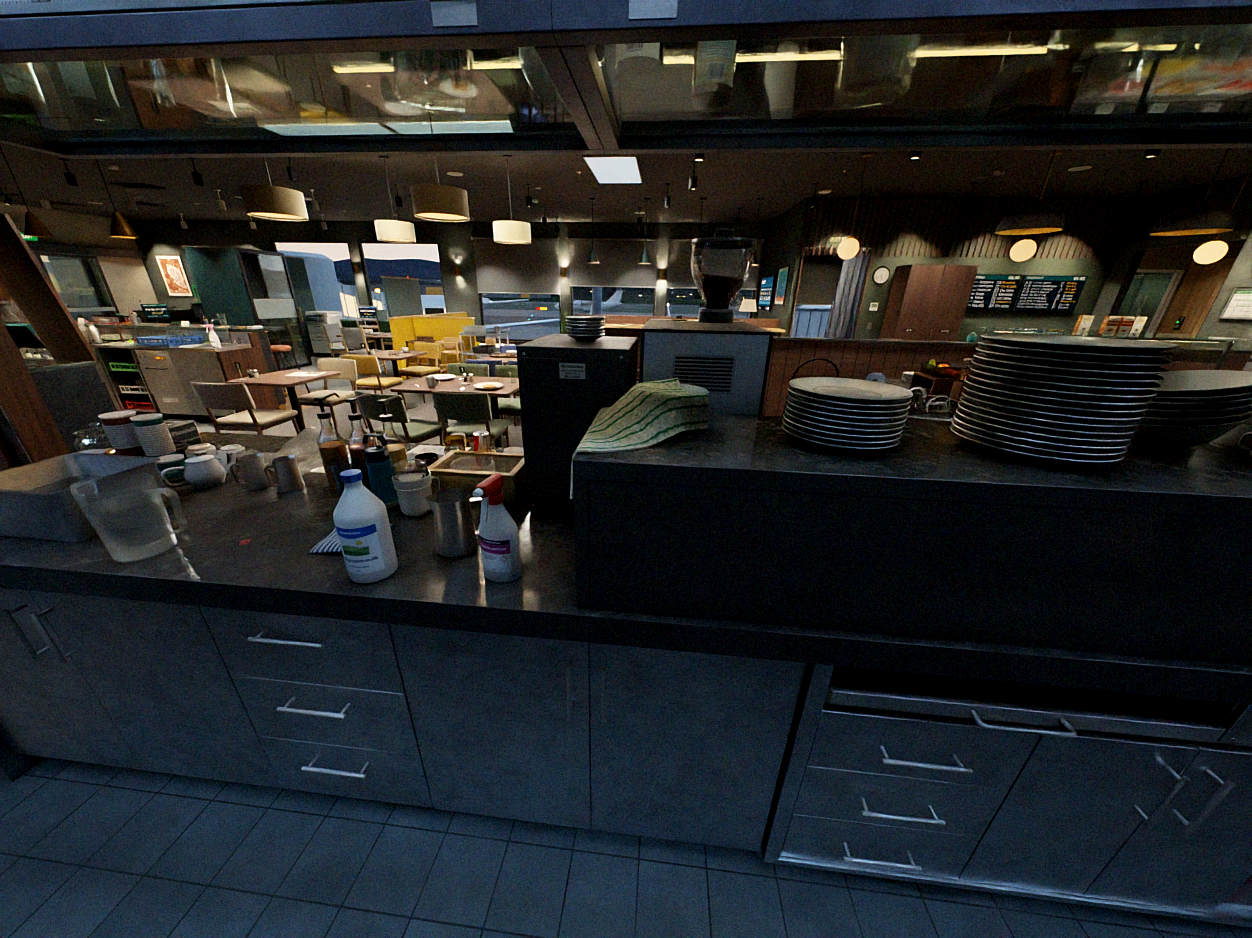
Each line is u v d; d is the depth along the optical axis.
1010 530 0.766
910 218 6.648
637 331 8.072
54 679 1.255
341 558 1.092
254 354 5.316
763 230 9.143
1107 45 0.522
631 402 0.942
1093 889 1.128
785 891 1.222
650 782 1.154
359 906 1.175
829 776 1.067
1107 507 0.731
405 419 3.400
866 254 6.891
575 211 8.229
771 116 3.429
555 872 1.252
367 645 1.065
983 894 1.224
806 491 0.776
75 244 9.547
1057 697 0.959
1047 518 0.750
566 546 1.164
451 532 1.080
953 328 6.742
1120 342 0.833
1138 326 3.043
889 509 0.774
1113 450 0.801
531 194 6.887
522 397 1.187
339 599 0.971
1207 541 0.737
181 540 1.156
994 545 0.780
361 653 1.078
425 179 6.094
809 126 3.423
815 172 5.375
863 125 3.386
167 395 5.186
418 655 1.059
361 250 10.174
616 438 0.895
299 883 1.218
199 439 1.843
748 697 0.999
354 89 3.397
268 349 5.500
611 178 5.636
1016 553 0.781
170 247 10.584
